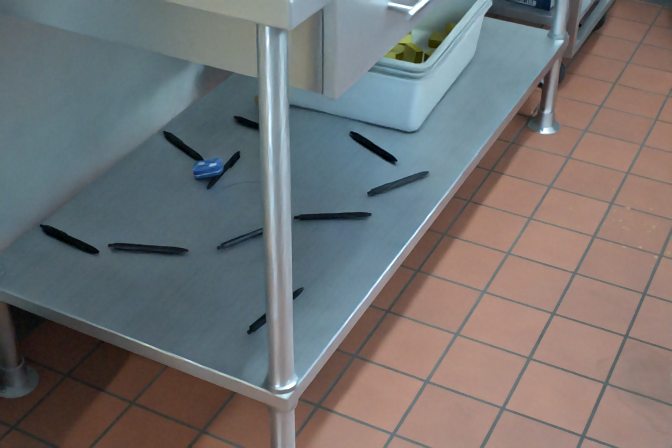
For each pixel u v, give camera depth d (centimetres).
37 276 176.6
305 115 222.7
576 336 204.8
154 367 195.9
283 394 154.7
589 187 248.5
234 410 187.2
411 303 212.4
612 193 246.5
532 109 279.1
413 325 206.9
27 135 187.7
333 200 196.6
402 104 213.2
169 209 193.4
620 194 246.2
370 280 177.1
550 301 213.5
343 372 195.7
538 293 215.6
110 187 199.1
